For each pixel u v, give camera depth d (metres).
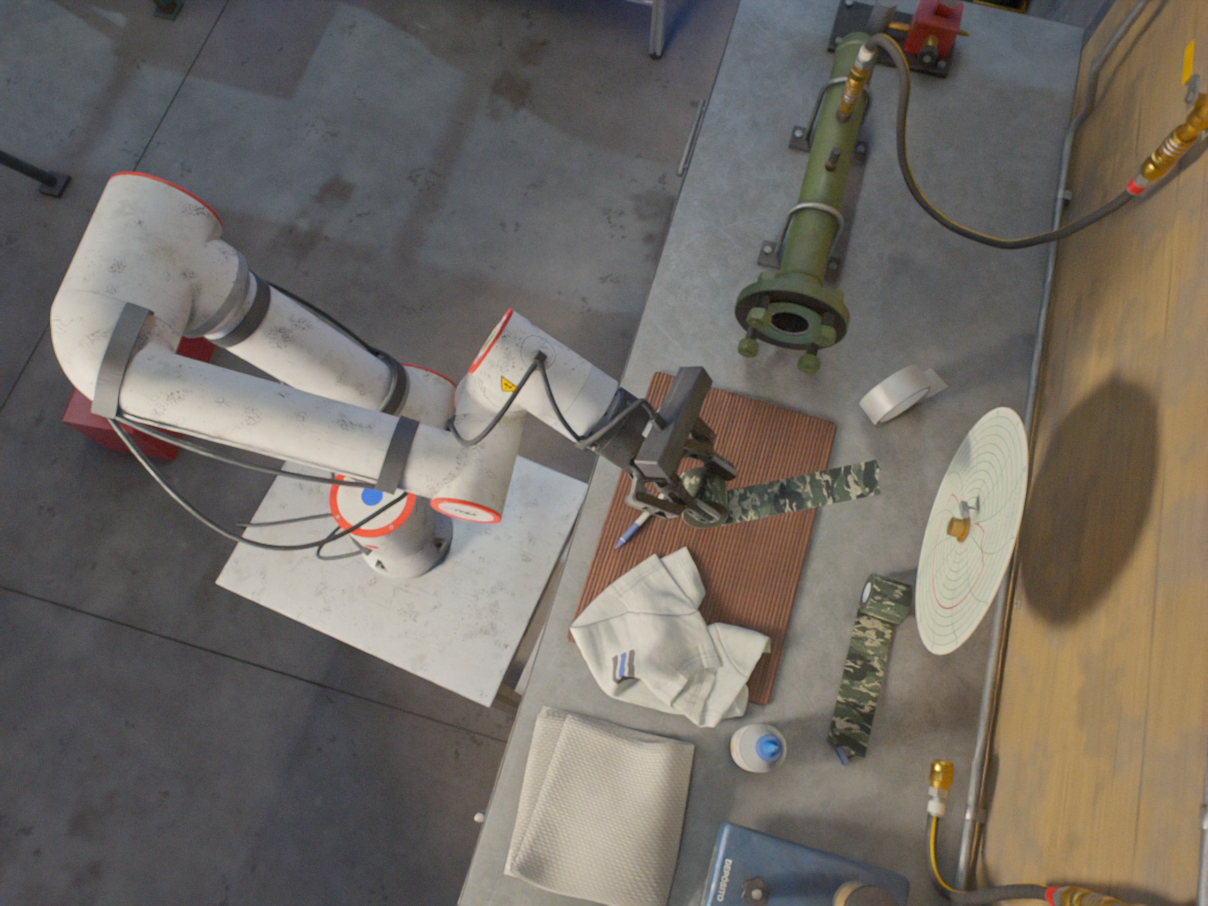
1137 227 1.033
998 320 1.257
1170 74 1.059
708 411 1.204
